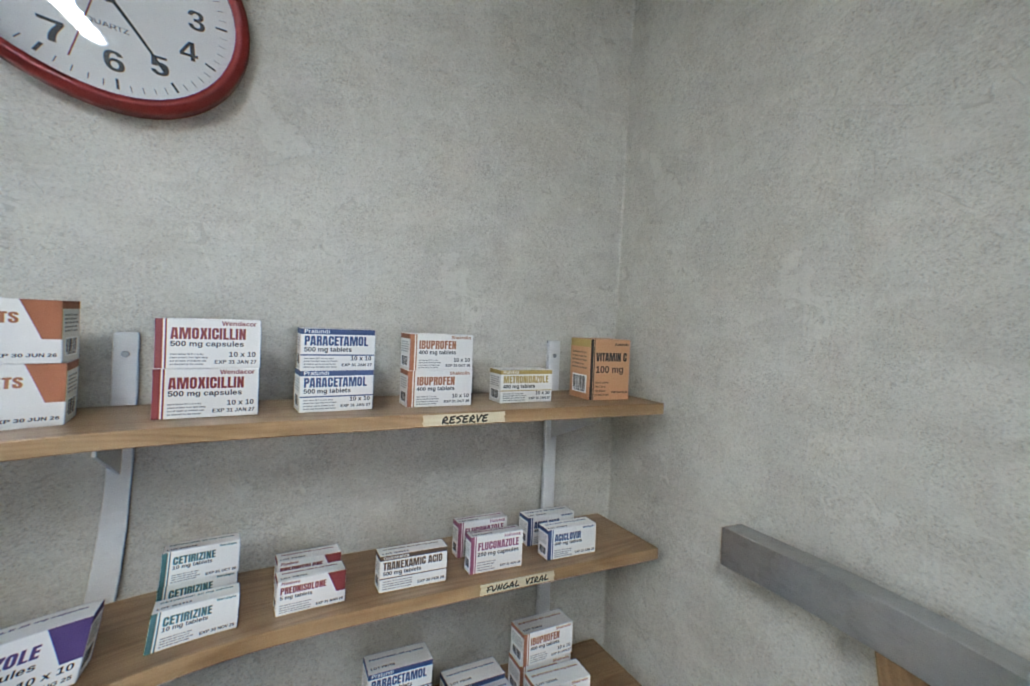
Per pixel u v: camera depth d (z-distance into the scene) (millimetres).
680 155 1026
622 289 1165
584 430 1151
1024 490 602
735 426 899
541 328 1092
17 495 753
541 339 1093
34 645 634
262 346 862
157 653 674
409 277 964
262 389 864
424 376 835
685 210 1010
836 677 761
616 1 1140
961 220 643
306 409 758
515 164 1050
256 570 855
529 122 1060
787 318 821
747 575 823
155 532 812
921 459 668
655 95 1093
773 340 841
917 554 675
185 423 665
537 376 931
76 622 643
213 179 823
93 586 778
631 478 1125
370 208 928
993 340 617
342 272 912
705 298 961
